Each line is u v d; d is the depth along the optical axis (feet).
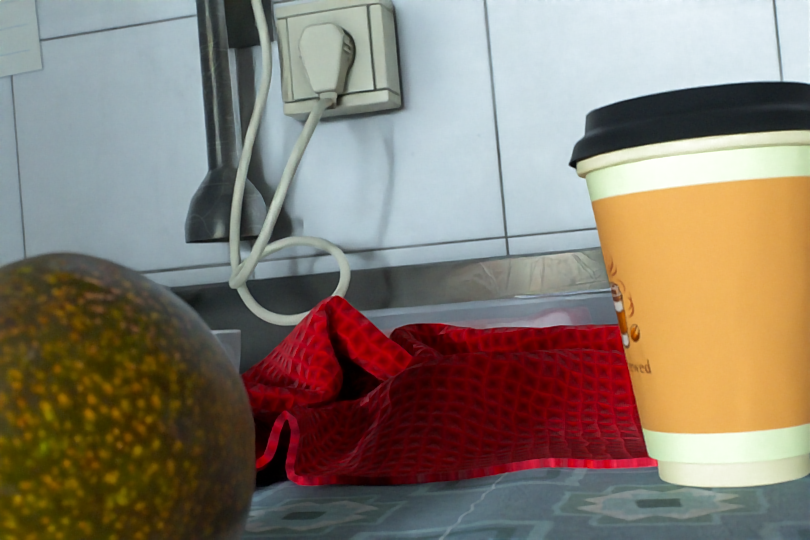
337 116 2.893
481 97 2.794
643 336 1.092
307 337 1.532
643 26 2.691
